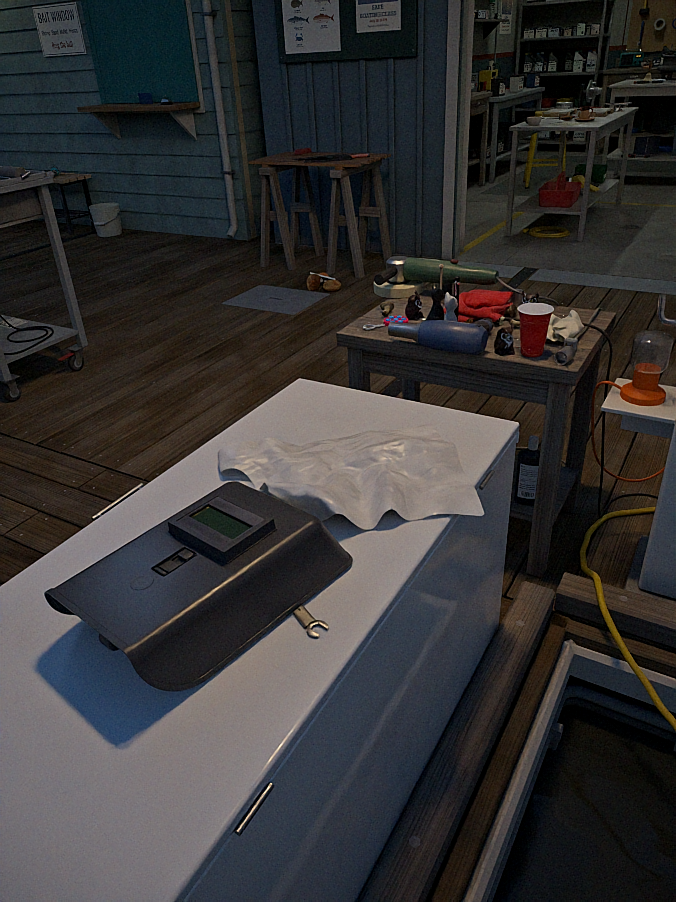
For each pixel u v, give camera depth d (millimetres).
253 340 3497
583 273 4175
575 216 5519
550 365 1535
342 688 859
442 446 1240
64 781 726
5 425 2801
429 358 1677
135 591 840
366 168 4257
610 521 2043
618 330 3354
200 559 887
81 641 901
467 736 1355
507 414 2661
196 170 5327
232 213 5250
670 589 1693
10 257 5290
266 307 3926
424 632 1113
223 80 4844
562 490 1915
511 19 8116
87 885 633
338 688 848
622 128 6837
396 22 4062
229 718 785
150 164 5533
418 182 4469
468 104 4277
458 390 2871
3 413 2900
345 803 965
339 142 4616
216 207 5399
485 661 1516
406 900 1100
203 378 3110
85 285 4523
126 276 4660
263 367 3183
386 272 1943
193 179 5390
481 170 6809
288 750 759
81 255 5244
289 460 1224
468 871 1207
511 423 1354
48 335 3122
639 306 3633
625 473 2261
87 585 857
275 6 4388
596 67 8023
